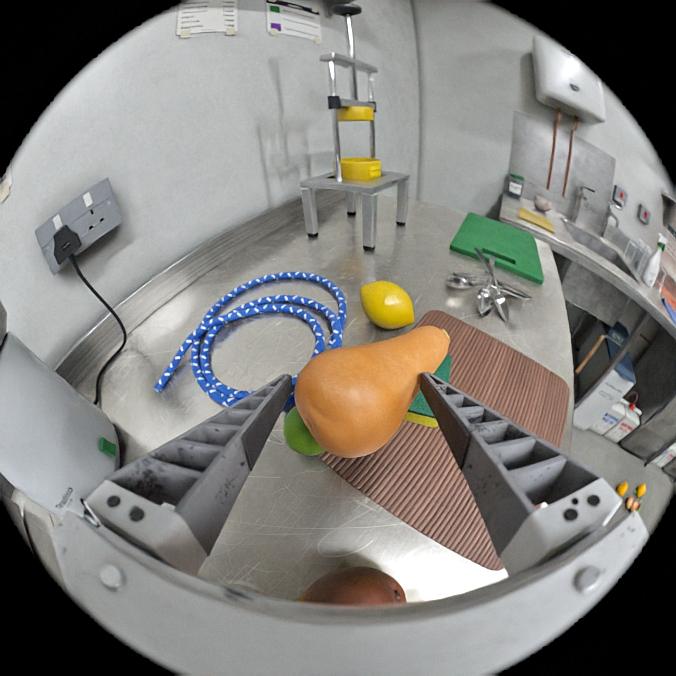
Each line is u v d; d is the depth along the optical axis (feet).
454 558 0.466
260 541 0.545
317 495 0.647
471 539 0.491
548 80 0.943
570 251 1.843
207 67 0.739
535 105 1.780
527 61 1.108
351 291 1.288
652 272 1.245
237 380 0.947
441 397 0.349
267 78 1.119
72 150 0.436
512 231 1.807
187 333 1.157
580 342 3.900
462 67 2.003
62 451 0.379
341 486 0.664
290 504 0.629
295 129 1.631
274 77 1.151
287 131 1.584
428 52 2.044
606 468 2.311
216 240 1.517
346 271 1.422
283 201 1.955
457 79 2.266
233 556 0.503
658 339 1.883
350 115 1.133
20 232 0.365
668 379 1.334
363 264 1.467
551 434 0.659
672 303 1.162
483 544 0.470
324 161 2.103
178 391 0.916
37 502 0.213
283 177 1.821
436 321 1.093
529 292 1.239
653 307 1.159
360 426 0.393
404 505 0.600
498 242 1.616
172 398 0.893
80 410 0.546
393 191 3.572
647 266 1.310
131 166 0.829
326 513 0.608
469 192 3.812
